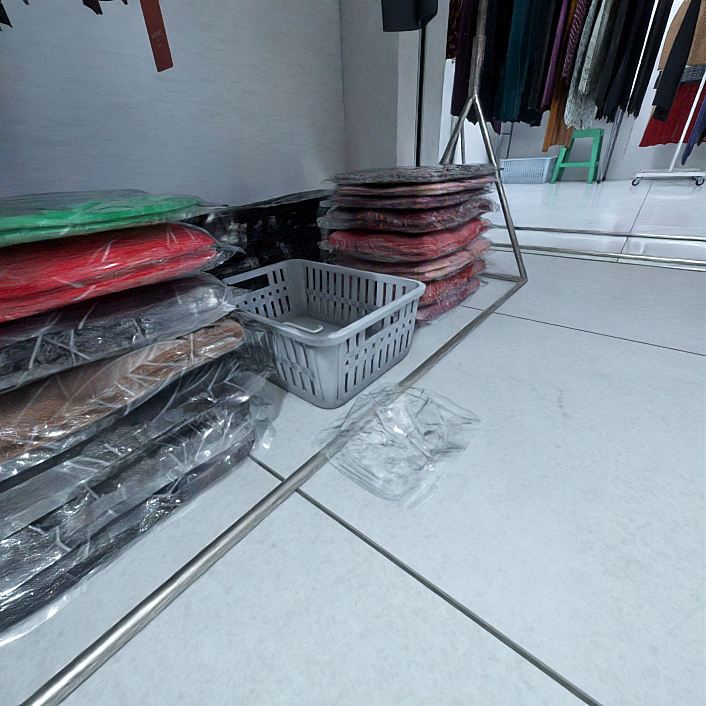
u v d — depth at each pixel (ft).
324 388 1.543
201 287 1.062
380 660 0.810
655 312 2.408
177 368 0.980
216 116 2.642
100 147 2.153
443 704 0.741
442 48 3.586
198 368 1.076
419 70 3.383
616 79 2.966
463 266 2.408
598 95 3.074
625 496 1.158
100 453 0.887
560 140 3.995
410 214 2.095
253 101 2.837
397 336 1.822
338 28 3.294
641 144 10.567
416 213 2.077
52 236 0.742
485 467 1.291
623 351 1.972
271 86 2.924
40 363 0.777
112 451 0.929
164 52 1.372
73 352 0.823
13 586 0.889
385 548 1.041
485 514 1.123
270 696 0.765
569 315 2.430
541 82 3.429
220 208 2.630
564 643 0.823
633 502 1.138
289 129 3.173
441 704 0.741
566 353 1.982
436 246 2.055
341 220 2.334
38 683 0.804
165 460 1.087
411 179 1.887
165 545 1.082
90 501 0.946
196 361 1.038
